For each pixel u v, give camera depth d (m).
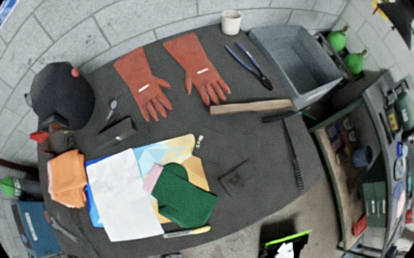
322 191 1.214
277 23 0.861
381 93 0.561
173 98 0.514
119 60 0.557
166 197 0.407
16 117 0.439
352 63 0.843
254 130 0.482
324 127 1.197
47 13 0.223
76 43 0.457
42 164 0.424
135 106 0.507
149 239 0.374
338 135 1.171
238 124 0.488
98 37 0.509
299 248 0.939
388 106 0.518
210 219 0.401
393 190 0.350
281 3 0.682
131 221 0.387
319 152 1.342
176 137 0.475
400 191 0.327
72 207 0.383
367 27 0.579
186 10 0.601
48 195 0.382
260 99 0.515
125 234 0.372
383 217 0.383
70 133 0.475
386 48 0.474
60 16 0.287
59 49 0.413
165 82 0.512
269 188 0.427
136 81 0.518
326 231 1.058
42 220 0.611
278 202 0.412
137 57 0.555
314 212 1.150
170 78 0.539
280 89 0.529
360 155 0.976
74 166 0.399
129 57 0.555
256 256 1.042
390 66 0.507
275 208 0.406
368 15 0.487
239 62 0.556
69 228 0.349
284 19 0.831
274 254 0.881
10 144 0.500
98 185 0.418
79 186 0.385
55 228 0.322
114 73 0.554
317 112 1.478
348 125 1.117
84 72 0.631
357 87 1.019
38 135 0.408
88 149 0.458
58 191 0.356
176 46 0.569
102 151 0.457
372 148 0.956
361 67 0.805
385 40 0.444
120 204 0.403
